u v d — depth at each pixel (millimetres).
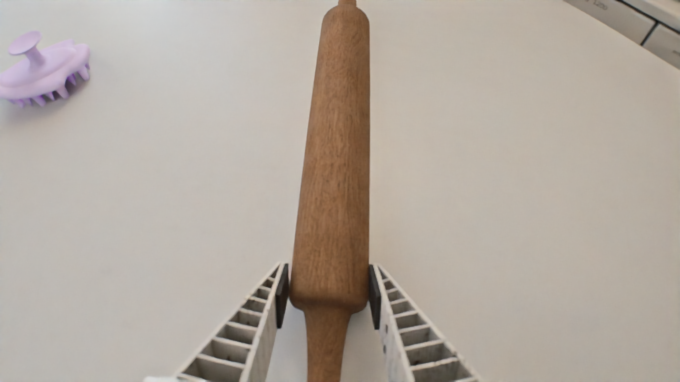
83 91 256
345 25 240
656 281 195
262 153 231
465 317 185
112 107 247
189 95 254
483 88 270
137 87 258
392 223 210
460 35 303
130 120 241
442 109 256
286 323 180
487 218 214
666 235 213
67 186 212
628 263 202
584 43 318
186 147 231
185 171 222
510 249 205
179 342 172
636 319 183
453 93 265
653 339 176
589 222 216
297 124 243
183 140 234
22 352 158
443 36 301
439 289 192
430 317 184
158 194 213
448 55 288
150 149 229
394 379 107
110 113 244
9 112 245
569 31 327
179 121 242
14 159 221
